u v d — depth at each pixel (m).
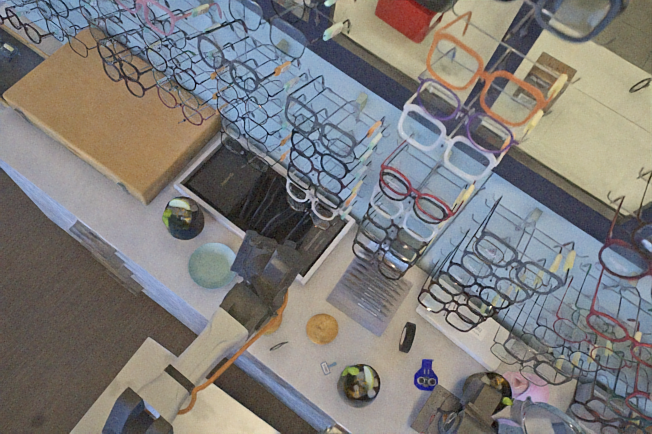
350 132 1.138
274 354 1.294
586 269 0.998
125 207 1.397
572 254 0.844
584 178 0.855
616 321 0.775
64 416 1.893
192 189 1.427
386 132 1.059
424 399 1.289
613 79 0.987
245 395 1.976
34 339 1.978
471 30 0.998
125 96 1.439
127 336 2.013
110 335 2.009
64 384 1.931
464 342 1.321
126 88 1.449
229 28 1.125
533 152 0.865
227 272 1.354
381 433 1.251
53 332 1.994
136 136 1.398
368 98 1.012
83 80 1.445
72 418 1.893
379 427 1.255
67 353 1.971
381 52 0.911
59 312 2.022
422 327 1.355
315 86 1.090
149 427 0.806
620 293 0.926
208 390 1.267
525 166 0.852
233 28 1.090
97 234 1.377
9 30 1.838
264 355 1.290
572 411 1.145
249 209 1.392
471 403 0.979
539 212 0.947
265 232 1.373
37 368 1.943
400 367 1.312
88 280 2.077
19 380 1.923
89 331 2.007
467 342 1.321
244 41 1.035
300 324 1.327
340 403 1.266
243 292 0.941
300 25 0.932
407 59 0.910
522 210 0.982
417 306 1.374
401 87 0.891
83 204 1.388
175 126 1.421
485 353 1.316
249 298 0.937
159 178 1.369
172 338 2.026
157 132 1.408
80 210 1.382
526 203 0.960
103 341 1.998
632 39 2.829
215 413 1.249
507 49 0.708
